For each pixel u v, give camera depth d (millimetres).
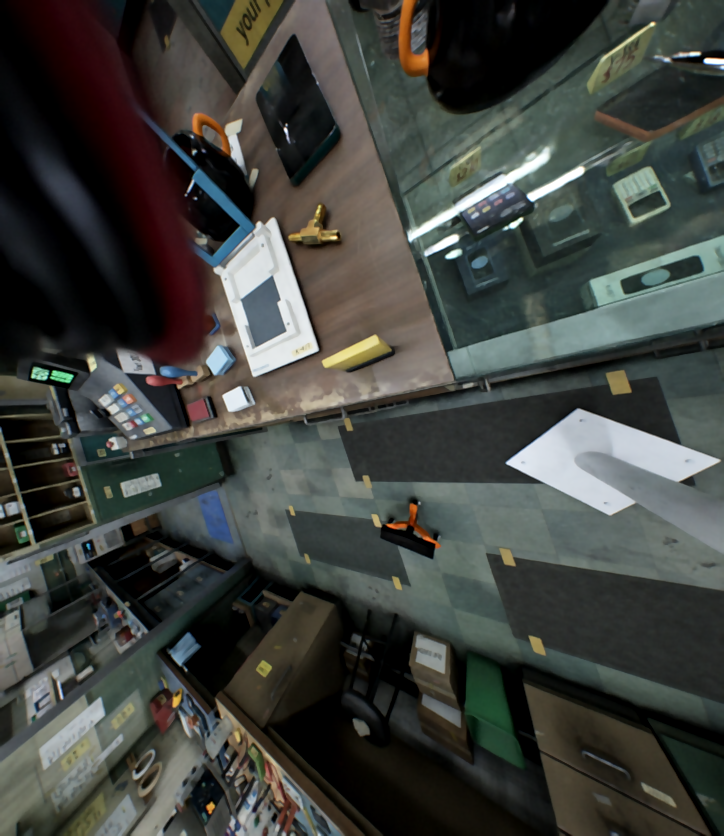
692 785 666
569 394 807
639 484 542
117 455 1427
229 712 1038
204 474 1859
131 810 1071
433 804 920
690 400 672
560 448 833
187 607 1714
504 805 907
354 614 1560
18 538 1064
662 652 787
